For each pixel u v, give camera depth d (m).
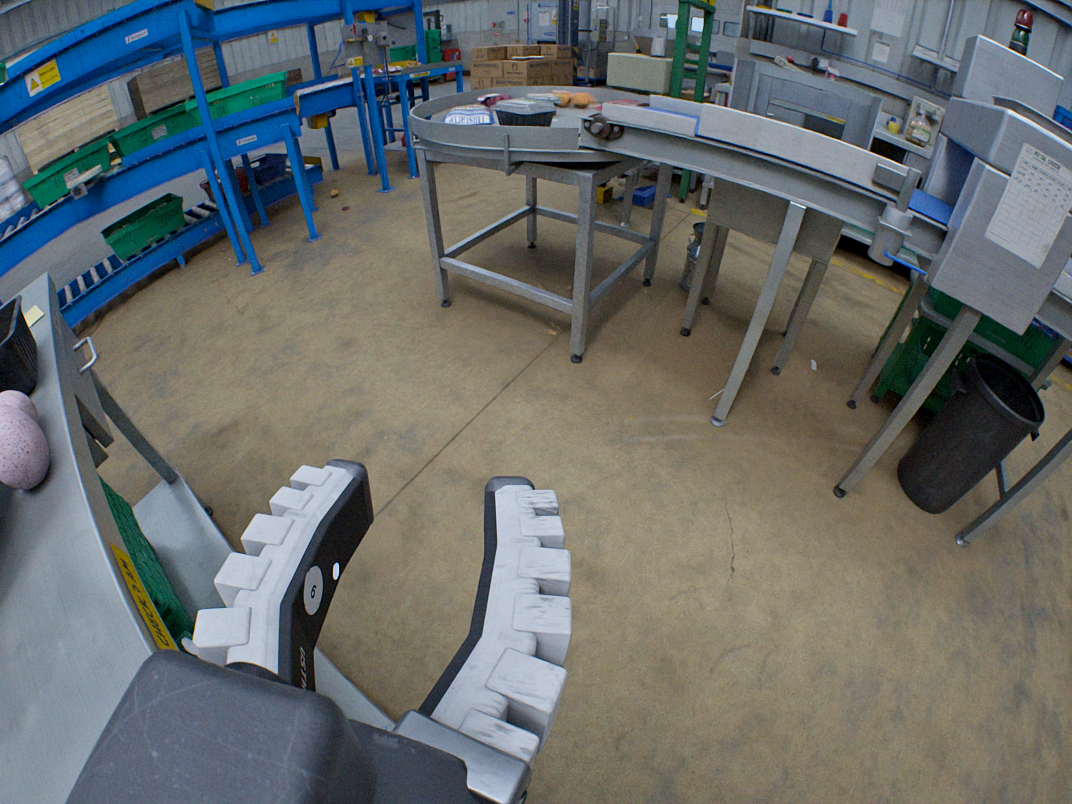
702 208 2.706
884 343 1.235
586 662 0.904
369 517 0.124
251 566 0.079
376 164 3.518
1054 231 0.446
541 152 1.051
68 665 0.136
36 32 2.866
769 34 2.181
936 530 1.073
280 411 1.429
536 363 1.600
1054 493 1.101
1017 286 0.556
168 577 0.784
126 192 1.648
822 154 0.741
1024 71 0.464
